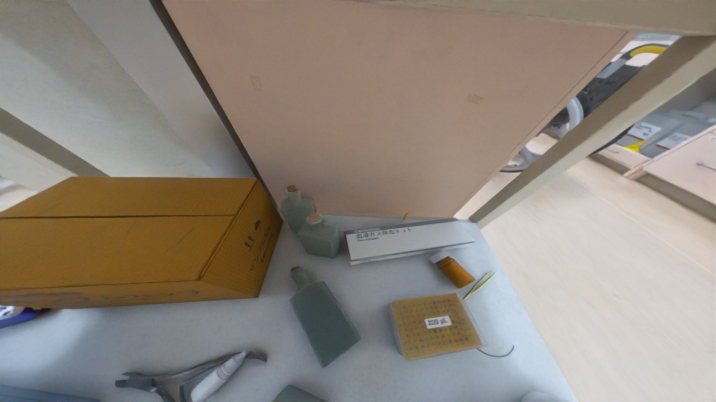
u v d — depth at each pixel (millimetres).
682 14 181
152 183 316
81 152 521
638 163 1163
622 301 587
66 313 309
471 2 178
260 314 328
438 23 245
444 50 268
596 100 864
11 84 372
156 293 251
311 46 268
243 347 292
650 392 427
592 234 807
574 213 909
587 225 849
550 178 377
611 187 1128
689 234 853
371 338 313
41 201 269
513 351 314
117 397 245
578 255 714
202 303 335
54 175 609
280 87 316
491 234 764
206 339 297
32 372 256
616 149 1270
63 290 205
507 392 275
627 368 458
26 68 347
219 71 298
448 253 416
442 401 263
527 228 806
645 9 179
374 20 244
